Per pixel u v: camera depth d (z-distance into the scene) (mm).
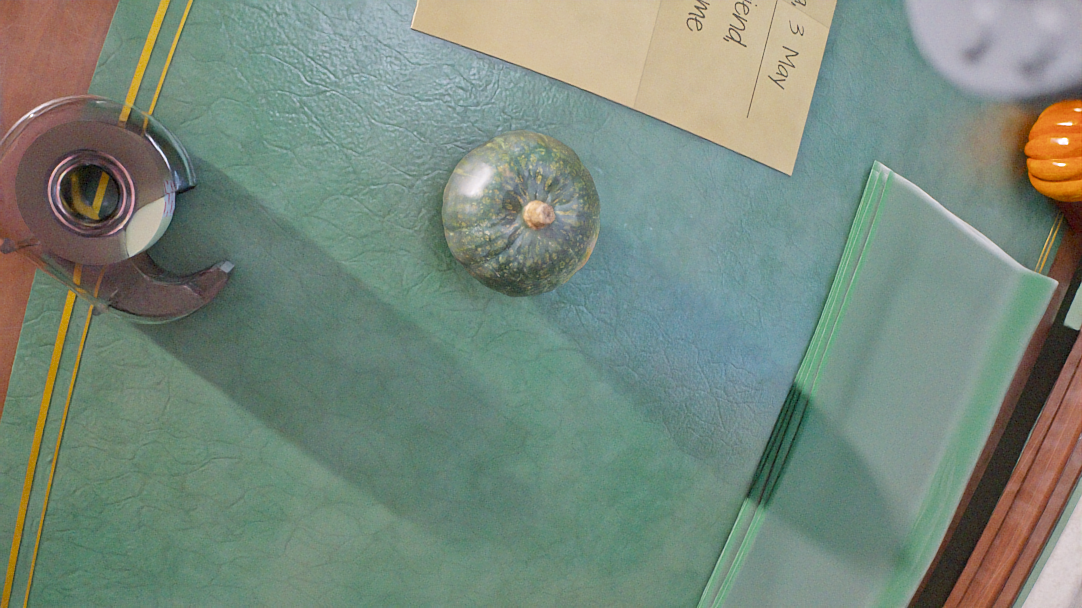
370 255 263
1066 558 433
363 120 247
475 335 290
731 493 383
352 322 267
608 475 341
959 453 462
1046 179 397
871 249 365
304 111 237
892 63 345
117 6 202
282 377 262
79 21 200
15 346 218
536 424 315
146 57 211
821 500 414
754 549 396
